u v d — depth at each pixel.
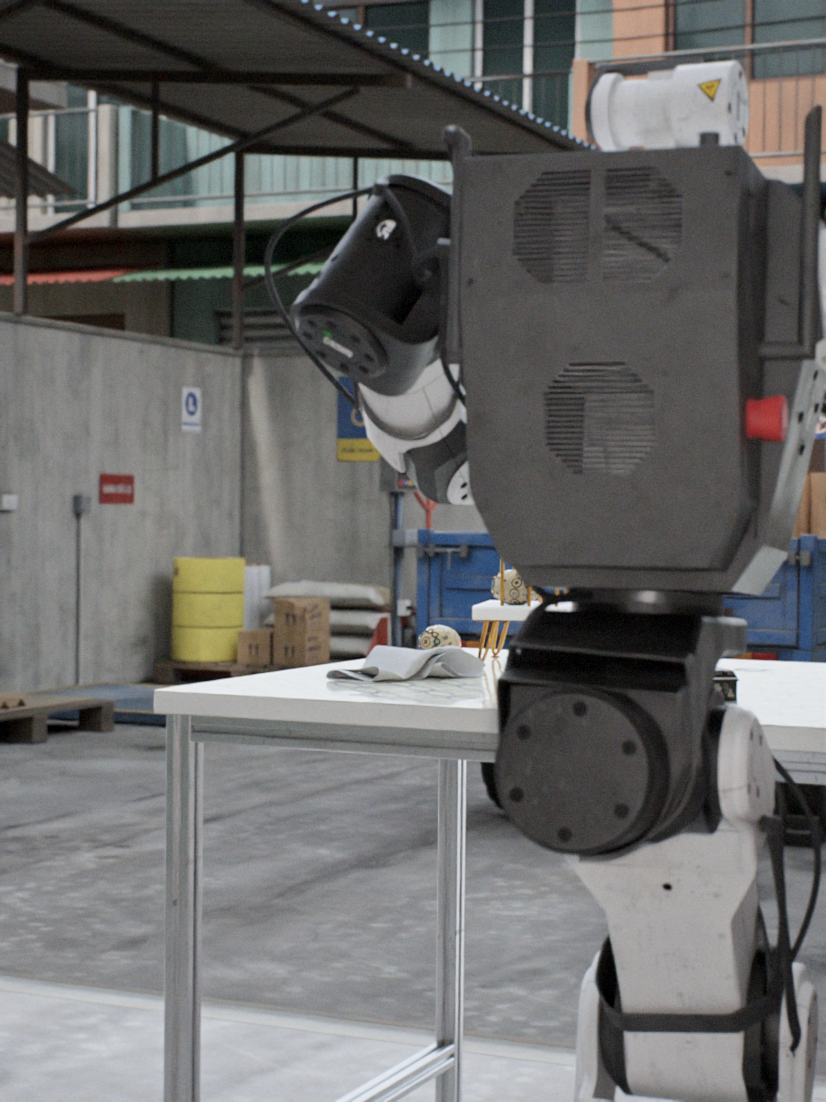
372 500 11.789
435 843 5.915
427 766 7.687
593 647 1.412
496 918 4.838
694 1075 1.705
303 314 1.582
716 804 1.489
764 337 1.451
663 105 1.556
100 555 10.763
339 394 11.864
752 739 1.500
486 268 1.405
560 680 1.389
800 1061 1.696
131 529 11.039
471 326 1.412
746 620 5.617
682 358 1.367
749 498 1.406
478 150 11.645
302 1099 3.339
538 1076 3.491
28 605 10.170
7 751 8.003
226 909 4.909
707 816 1.496
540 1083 3.448
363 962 4.352
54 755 7.892
